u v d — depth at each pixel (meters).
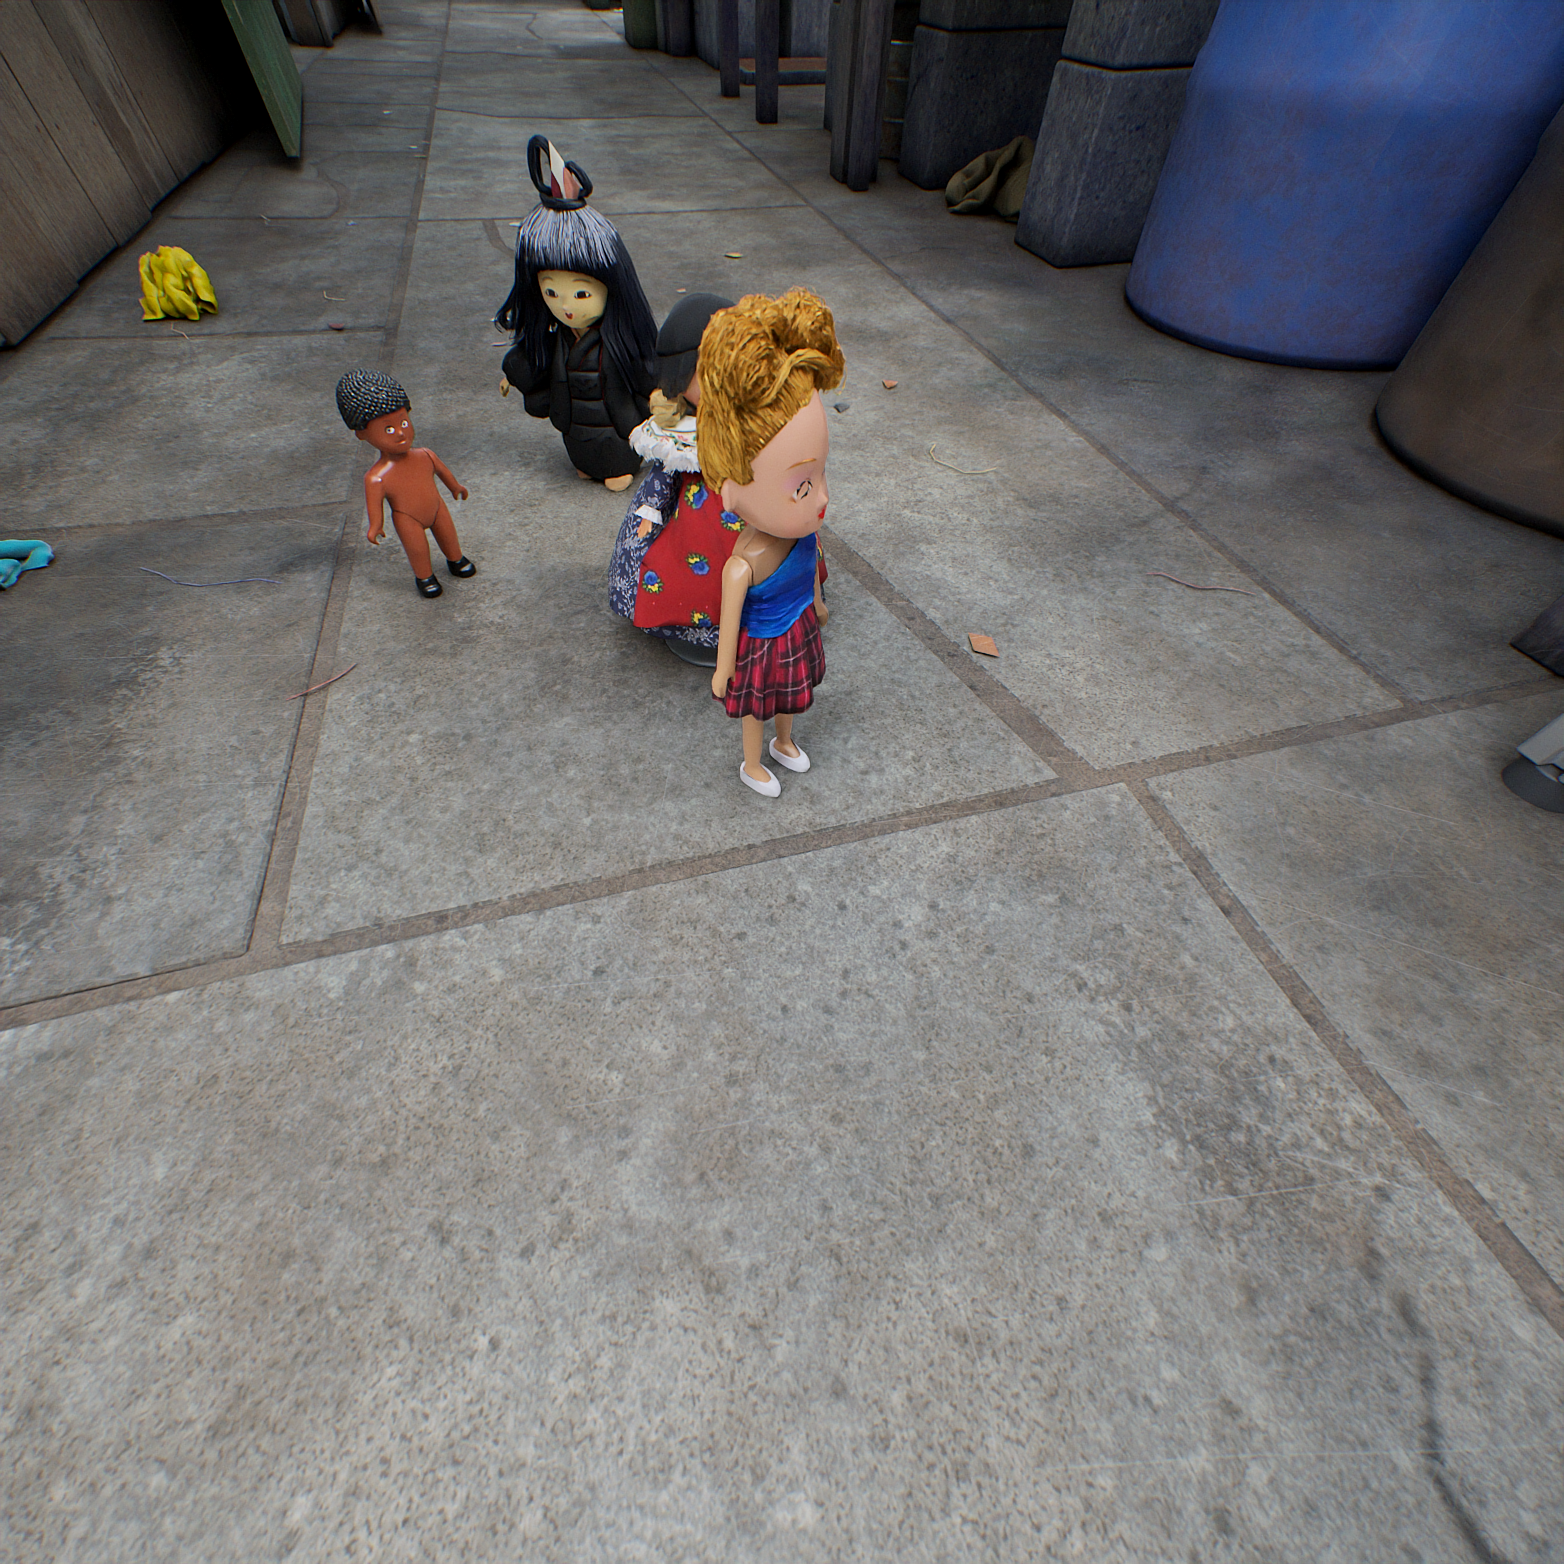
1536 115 0.678
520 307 0.565
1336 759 0.450
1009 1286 0.271
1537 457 0.601
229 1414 0.247
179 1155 0.296
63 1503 0.235
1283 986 0.353
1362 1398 0.255
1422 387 0.680
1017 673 0.498
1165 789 0.432
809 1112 0.309
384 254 1.100
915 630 0.530
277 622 0.520
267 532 0.597
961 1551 0.228
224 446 0.693
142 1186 0.289
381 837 0.399
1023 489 0.667
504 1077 0.316
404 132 1.703
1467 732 0.467
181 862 0.386
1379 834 0.413
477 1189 0.288
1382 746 0.458
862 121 1.349
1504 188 0.721
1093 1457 0.242
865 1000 0.343
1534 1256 0.284
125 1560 0.227
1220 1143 0.304
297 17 2.488
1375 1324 0.268
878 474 0.680
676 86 2.295
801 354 0.253
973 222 1.289
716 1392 0.250
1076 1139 0.304
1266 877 0.392
